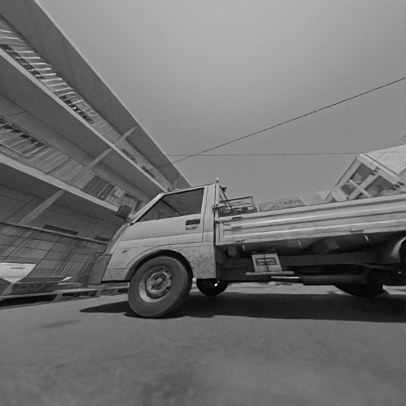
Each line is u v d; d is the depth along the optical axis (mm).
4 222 2133
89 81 5373
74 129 4538
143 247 1295
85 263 2989
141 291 1063
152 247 1266
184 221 1379
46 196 3791
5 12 3960
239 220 1212
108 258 1311
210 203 1486
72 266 2776
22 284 1541
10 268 1755
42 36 4362
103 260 1313
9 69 3225
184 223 1360
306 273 1142
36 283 1635
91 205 4301
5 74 3301
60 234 2714
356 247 1331
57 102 3842
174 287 993
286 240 1003
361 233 878
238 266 1255
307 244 1150
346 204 1030
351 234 891
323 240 951
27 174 2998
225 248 1231
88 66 4996
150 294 1104
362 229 880
